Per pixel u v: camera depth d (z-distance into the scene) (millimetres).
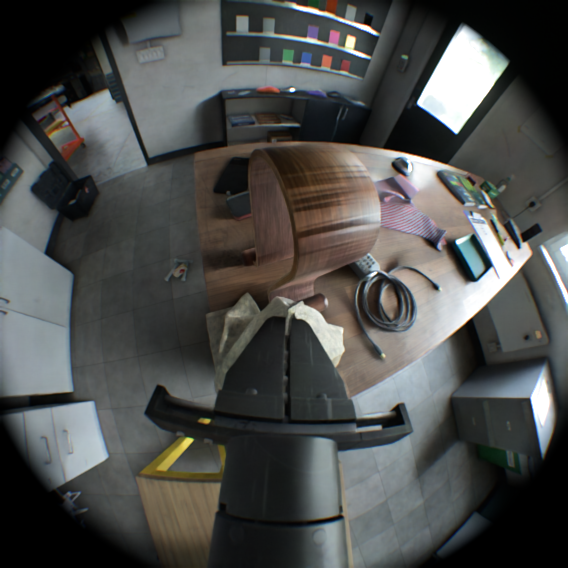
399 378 1202
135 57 655
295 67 1191
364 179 132
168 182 1606
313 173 121
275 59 1071
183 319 1169
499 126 646
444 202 583
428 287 404
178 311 1183
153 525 162
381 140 1865
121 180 1572
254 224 241
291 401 89
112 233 1317
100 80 3270
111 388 894
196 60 893
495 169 830
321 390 103
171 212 1469
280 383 105
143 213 1433
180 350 1093
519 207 752
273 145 531
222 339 284
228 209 405
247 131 1800
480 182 878
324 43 939
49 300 782
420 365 1256
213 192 420
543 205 577
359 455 962
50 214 1082
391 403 1125
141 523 526
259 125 1528
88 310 1048
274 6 611
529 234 656
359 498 816
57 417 479
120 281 1182
